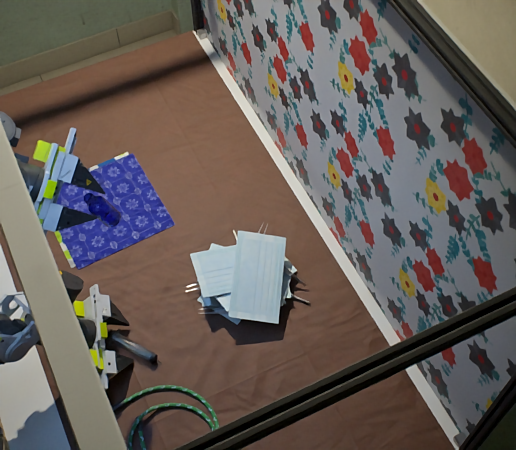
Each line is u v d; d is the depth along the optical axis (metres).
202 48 1.853
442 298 1.170
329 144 1.369
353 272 1.499
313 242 1.538
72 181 1.144
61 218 1.143
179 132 1.706
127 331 1.437
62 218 1.144
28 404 1.363
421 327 1.296
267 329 1.434
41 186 1.114
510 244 0.924
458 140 0.944
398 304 1.356
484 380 1.143
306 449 1.307
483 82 0.833
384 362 0.658
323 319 1.443
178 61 1.830
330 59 1.217
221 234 1.553
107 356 1.327
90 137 1.704
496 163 0.884
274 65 1.483
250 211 1.583
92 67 1.825
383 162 1.179
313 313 1.450
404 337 1.392
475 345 1.125
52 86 1.793
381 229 1.294
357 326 1.433
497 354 1.070
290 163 1.632
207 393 1.366
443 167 1.006
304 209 1.583
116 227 1.566
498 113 0.808
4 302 1.207
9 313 1.236
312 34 1.246
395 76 1.033
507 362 1.051
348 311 1.451
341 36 1.145
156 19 3.041
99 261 1.524
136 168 1.650
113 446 0.602
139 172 1.643
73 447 1.317
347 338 1.420
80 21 2.892
